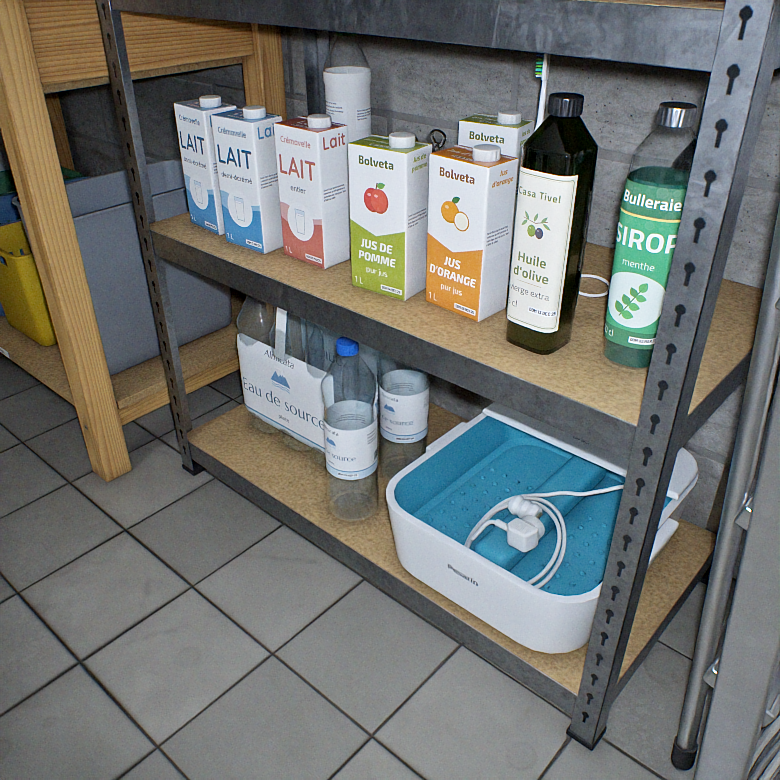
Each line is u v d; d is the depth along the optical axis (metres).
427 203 0.915
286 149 0.985
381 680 1.048
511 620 0.973
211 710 1.008
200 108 1.065
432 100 1.225
